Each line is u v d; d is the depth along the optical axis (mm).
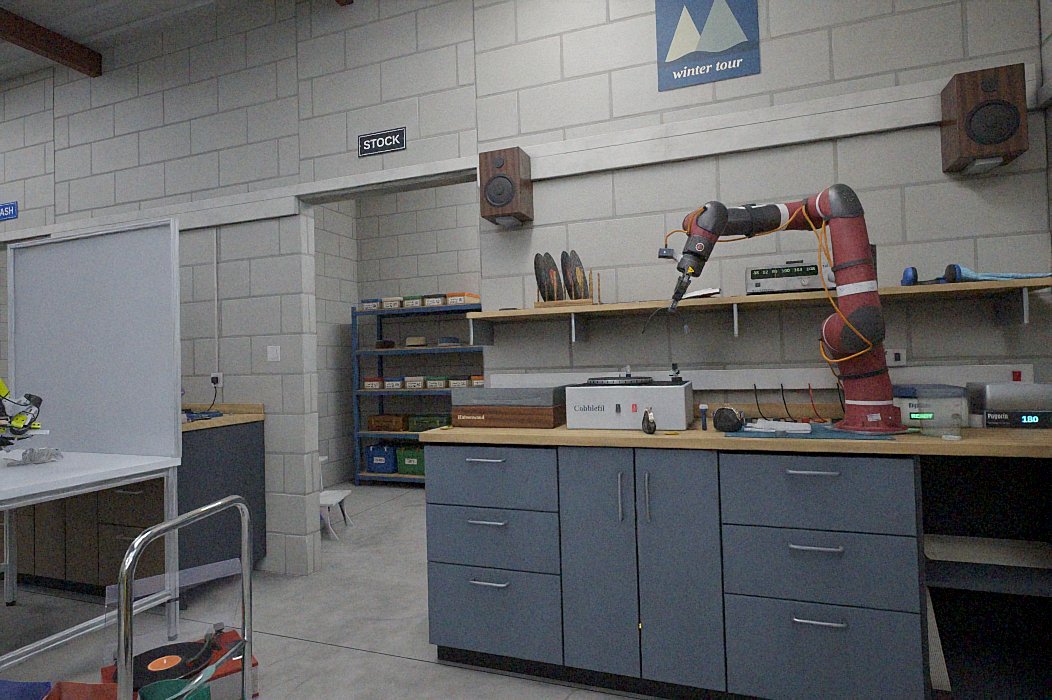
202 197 3531
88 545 2959
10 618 2786
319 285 5559
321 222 5618
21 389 2988
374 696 2046
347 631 2549
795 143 2380
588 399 2183
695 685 1883
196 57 3564
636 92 2619
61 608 2887
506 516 2120
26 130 4128
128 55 3775
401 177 3007
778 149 2411
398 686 2105
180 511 2820
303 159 3270
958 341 2184
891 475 1700
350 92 3163
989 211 2156
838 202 1737
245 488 3192
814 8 2370
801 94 2382
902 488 1690
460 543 2184
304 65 3274
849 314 1726
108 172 3828
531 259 2785
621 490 1975
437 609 2214
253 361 3374
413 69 3026
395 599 2878
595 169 2648
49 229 3979
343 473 5794
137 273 2678
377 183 3074
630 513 1964
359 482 5566
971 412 2024
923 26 2236
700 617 1880
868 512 1719
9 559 2937
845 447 1729
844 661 1736
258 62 3392
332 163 3198
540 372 2760
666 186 2567
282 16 3333
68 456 2683
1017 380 2073
